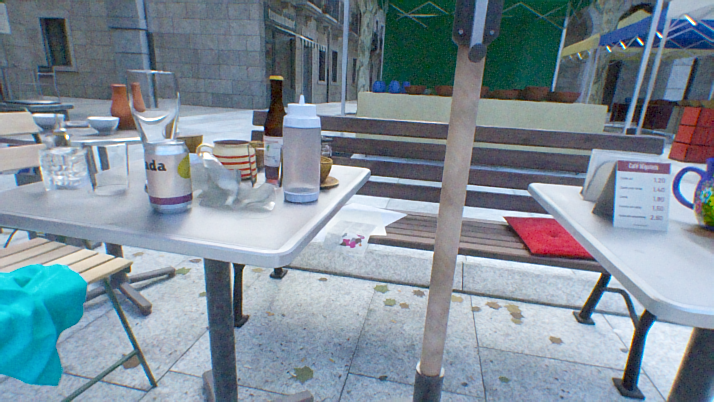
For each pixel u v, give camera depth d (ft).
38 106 5.837
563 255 3.997
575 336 5.183
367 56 36.168
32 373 2.712
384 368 4.410
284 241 1.758
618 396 4.174
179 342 4.667
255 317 5.239
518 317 5.536
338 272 6.501
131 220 1.916
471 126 2.236
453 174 2.320
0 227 7.438
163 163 1.924
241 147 2.730
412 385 4.179
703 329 2.320
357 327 5.136
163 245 1.736
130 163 3.147
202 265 6.620
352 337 4.927
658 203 2.179
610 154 2.627
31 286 2.929
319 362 4.453
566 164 4.837
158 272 5.962
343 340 4.860
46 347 2.769
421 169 5.171
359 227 4.577
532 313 5.678
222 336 3.010
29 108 5.723
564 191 2.964
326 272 6.548
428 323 2.671
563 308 5.855
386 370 4.380
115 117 4.713
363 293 5.990
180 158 1.968
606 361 4.720
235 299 4.999
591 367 4.602
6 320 2.586
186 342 4.673
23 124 3.434
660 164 2.184
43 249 3.605
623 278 1.642
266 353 4.555
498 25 1.988
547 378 4.386
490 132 4.991
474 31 1.913
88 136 4.384
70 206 2.070
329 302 5.694
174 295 5.667
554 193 2.887
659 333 5.347
